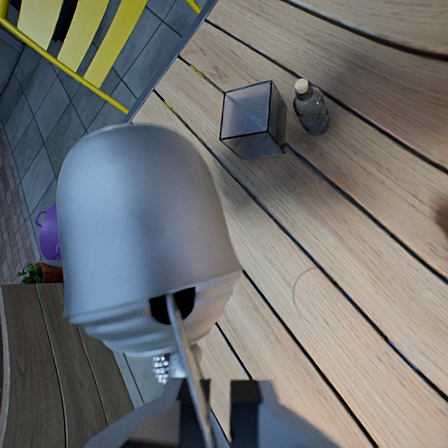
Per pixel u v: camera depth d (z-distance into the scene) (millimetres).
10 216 2627
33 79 2862
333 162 370
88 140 113
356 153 356
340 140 370
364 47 374
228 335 410
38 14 745
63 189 111
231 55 499
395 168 329
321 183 375
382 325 310
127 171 104
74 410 1211
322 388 331
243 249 421
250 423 73
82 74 2319
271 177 416
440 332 284
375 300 318
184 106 543
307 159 391
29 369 1203
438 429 281
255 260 407
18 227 2489
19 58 3135
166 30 1795
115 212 100
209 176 132
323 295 350
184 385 83
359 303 326
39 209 2321
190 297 169
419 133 322
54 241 1781
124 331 99
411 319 297
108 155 106
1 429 1081
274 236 398
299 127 405
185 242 104
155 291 93
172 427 71
